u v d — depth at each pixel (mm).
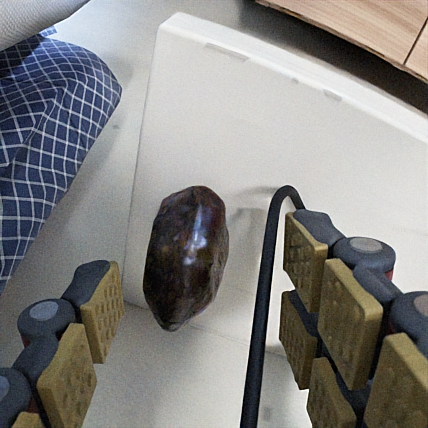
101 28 510
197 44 103
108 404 171
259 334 71
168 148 131
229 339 220
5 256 130
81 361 69
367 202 127
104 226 253
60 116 175
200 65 107
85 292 83
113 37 495
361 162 117
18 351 173
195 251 121
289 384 208
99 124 209
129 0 654
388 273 67
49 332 68
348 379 57
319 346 85
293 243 91
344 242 75
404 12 501
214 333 217
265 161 126
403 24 514
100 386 176
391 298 54
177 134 126
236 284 177
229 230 153
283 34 784
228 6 831
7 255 130
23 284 202
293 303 100
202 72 109
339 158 118
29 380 56
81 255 230
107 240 245
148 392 182
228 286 180
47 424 59
